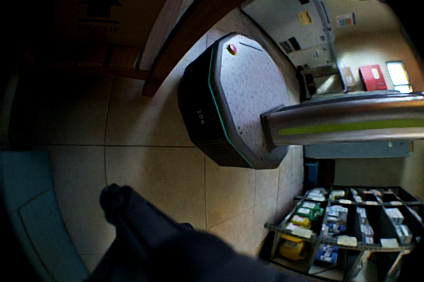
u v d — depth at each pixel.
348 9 0.537
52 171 0.186
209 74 0.312
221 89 0.307
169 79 0.474
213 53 0.307
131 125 0.385
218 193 0.627
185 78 0.427
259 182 0.870
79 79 0.242
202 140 0.426
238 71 0.354
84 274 0.142
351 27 0.829
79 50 0.144
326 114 0.269
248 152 0.368
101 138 0.316
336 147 1.344
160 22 0.280
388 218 0.351
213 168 0.612
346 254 0.545
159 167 0.449
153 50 0.280
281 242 0.910
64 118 0.220
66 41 0.102
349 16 0.647
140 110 0.405
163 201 0.450
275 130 0.406
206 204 0.578
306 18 0.750
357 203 0.810
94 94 0.290
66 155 0.229
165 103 0.467
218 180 0.629
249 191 0.793
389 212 0.392
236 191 0.713
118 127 0.355
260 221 0.897
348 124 0.226
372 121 0.168
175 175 0.489
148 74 0.295
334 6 0.653
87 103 0.276
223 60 0.315
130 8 0.122
